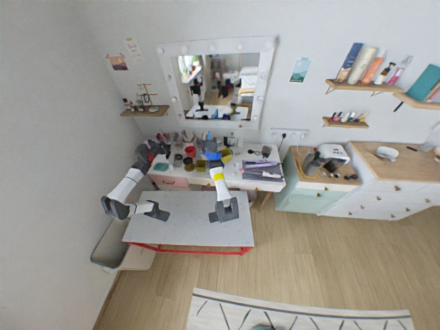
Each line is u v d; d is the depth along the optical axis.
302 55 0.774
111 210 0.592
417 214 1.392
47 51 0.641
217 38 0.771
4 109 0.515
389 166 0.914
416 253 1.143
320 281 1.118
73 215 0.839
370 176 0.926
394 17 0.571
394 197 1.009
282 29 0.702
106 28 0.800
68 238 0.808
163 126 1.367
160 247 1.305
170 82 0.977
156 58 0.904
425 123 0.918
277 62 0.823
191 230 0.856
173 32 0.782
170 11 0.710
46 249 0.689
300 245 1.330
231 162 1.182
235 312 1.028
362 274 1.110
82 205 0.897
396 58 0.689
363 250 1.237
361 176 1.001
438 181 0.788
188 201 0.999
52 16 0.631
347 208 1.250
